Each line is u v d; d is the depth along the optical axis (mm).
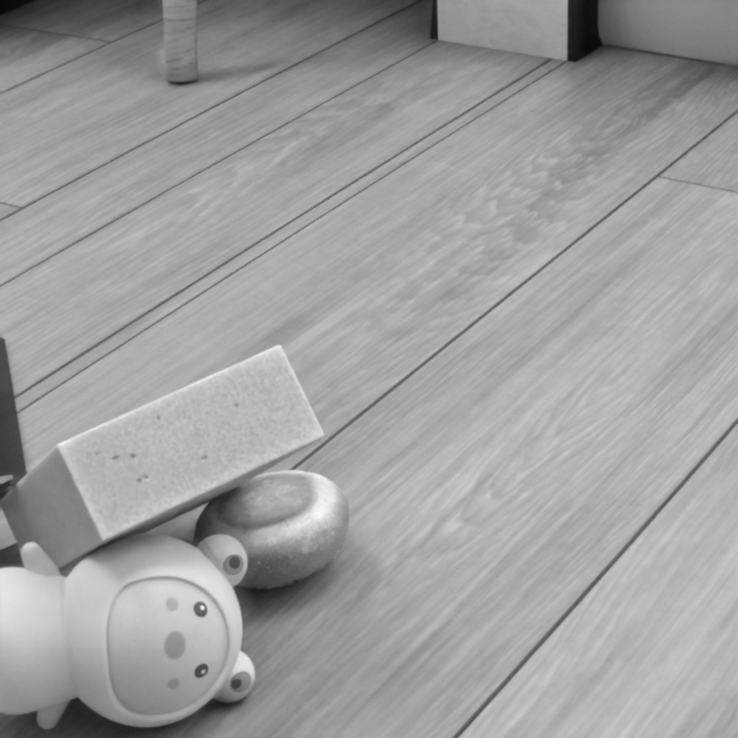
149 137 1406
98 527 740
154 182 1326
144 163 1359
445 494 946
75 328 1125
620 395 1030
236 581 788
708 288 1145
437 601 864
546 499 938
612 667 815
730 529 908
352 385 1050
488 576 880
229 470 763
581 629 840
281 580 856
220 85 1504
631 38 1548
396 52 1563
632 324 1105
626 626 841
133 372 1072
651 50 1542
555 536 908
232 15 1672
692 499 933
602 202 1267
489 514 928
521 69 1515
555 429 999
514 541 906
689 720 780
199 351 1093
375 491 950
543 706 793
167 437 758
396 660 825
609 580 874
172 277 1184
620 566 883
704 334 1091
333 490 879
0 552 905
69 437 1009
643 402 1022
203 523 872
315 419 780
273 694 806
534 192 1286
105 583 756
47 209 1290
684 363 1060
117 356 1091
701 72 1498
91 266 1203
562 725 781
